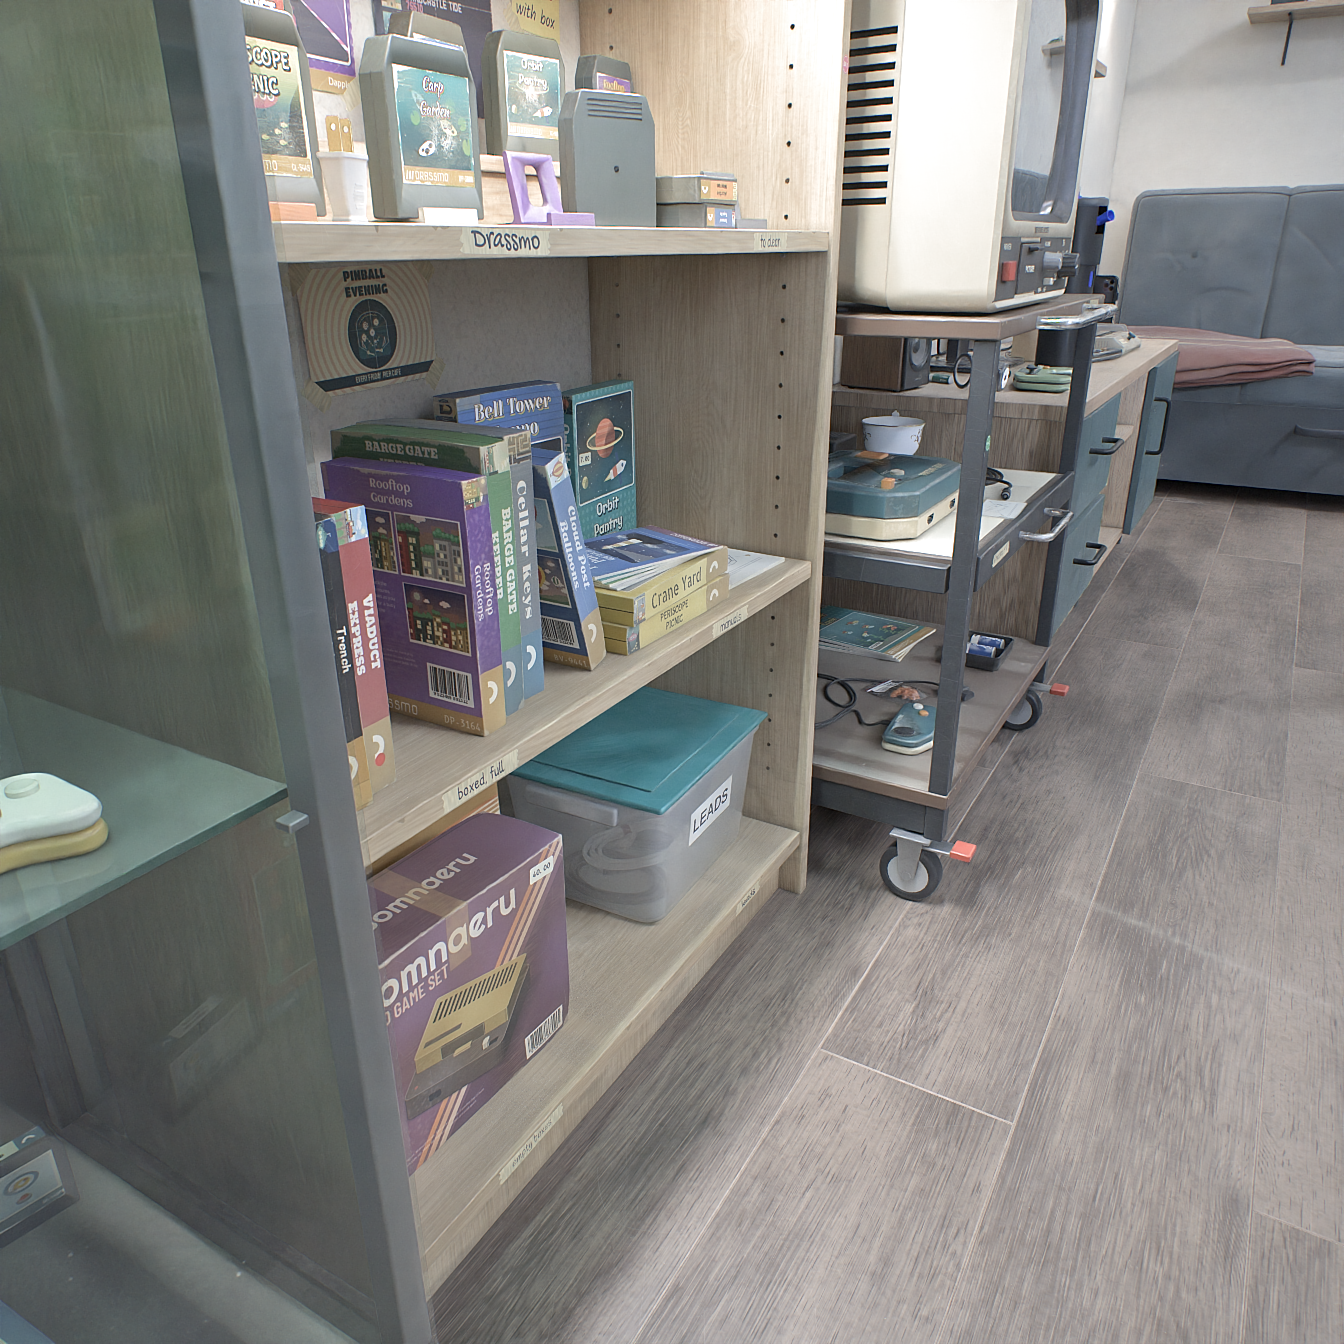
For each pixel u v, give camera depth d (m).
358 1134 0.540
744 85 0.985
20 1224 0.684
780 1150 0.920
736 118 0.999
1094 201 1.772
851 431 1.739
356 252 0.511
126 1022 0.768
